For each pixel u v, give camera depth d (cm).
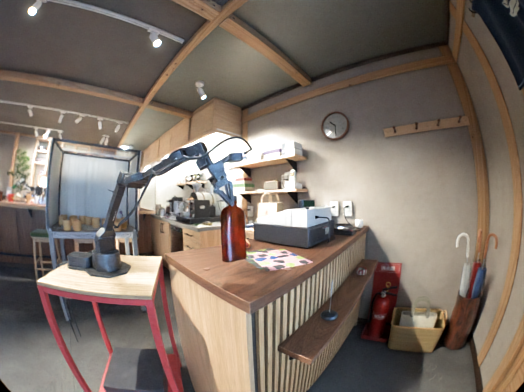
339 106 159.2
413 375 48.5
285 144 174.4
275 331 44.8
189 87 189.3
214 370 46.0
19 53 53.9
